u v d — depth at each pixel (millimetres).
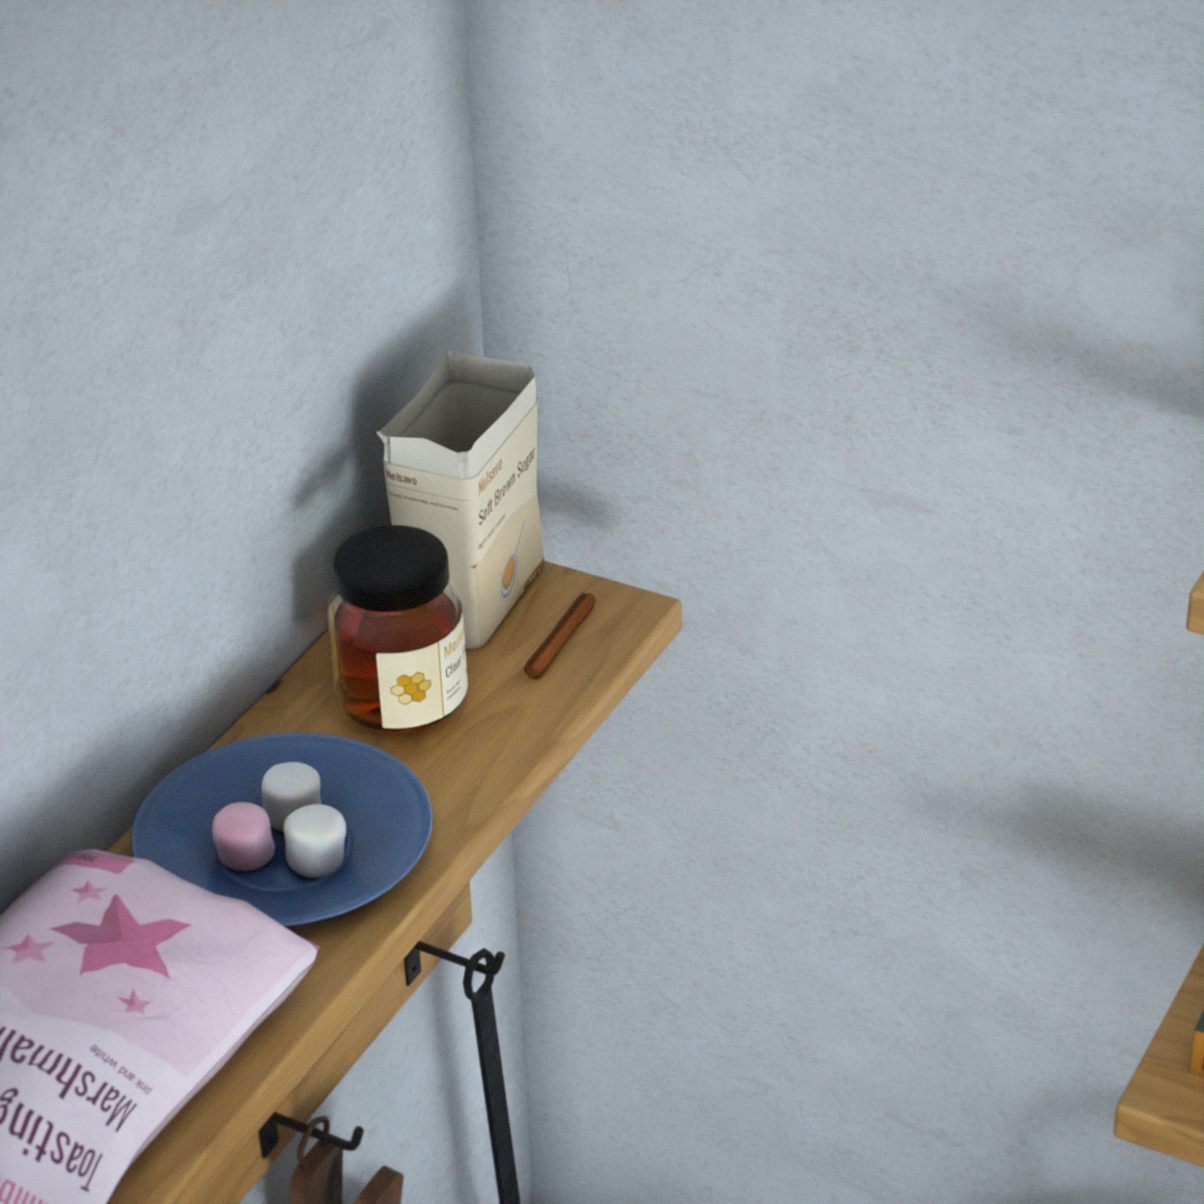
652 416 1709
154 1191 1324
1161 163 1468
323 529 1626
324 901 1455
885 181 1549
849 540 1692
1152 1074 1570
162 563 1488
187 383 1465
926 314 1582
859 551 1693
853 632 1728
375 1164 1907
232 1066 1386
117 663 1475
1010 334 1565
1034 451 1599
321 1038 1414
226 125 1435
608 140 1617
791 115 1553
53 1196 1288
